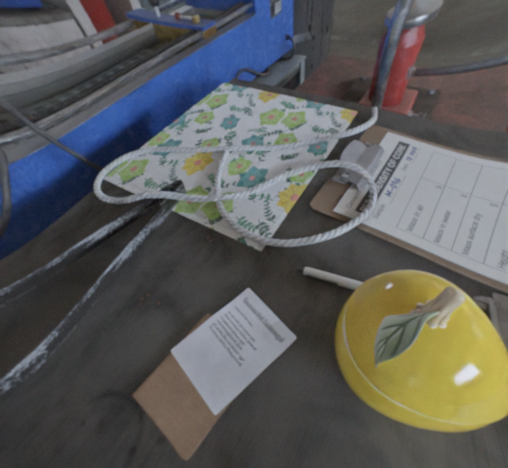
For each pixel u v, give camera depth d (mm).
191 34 779
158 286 349
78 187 626
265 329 306
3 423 281
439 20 2715
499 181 402
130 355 301
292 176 446
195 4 1004
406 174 425
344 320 224
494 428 248
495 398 173
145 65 664
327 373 276
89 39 792
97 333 318
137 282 355
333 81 987
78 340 315
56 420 273
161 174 475
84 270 372
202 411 260
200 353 293
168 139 535
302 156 473
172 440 249
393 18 579
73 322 317
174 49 715
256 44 979
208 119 565
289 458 238
